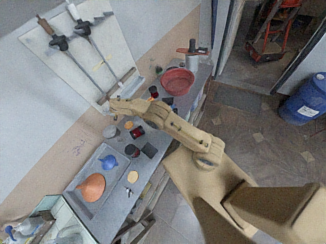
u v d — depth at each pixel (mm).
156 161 694
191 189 471
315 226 140
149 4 732
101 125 783
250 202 294
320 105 1079
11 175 450
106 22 548
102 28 544
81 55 515
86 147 742
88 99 624
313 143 1288
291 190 211
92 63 570
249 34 2766
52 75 464
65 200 671
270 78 1927
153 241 1105
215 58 1775
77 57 505
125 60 733
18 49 353
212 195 446
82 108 628
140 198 900
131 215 862
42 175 564
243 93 1859
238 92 1884
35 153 507
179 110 862
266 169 1258
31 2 333
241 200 344
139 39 779
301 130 1396
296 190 200
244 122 1602
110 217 578
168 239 1095
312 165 1176
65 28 429
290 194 204
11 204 476
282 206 194
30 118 450
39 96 451
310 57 1139
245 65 2199
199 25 1520
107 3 516
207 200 441
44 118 493
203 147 340
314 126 1386
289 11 2658
